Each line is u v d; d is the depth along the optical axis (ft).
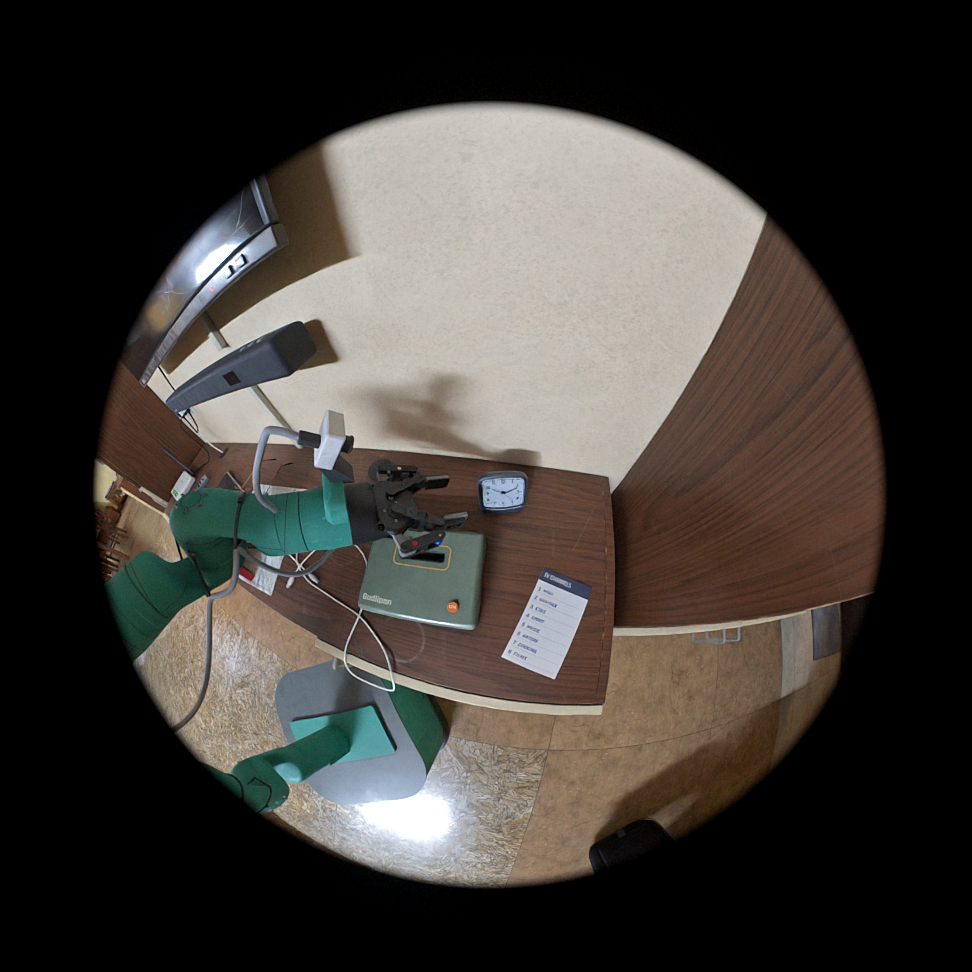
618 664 2.221
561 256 0.500
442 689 0.887
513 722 1.955
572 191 0.301
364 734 1.198
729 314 0.426
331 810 0.963
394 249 0.516
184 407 0.915
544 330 0.760
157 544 2.977
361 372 1.052
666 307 0.535
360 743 1.144
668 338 0.632
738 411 0.485
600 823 0.960
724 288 0.374
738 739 1.142
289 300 0.641
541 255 0.510
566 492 1.423
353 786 0.886
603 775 1.419
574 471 1.515
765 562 0.353
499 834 1.009
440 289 0.663
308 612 1.054
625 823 0.873
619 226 0.359
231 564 0.490
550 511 1.361
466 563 1.069
